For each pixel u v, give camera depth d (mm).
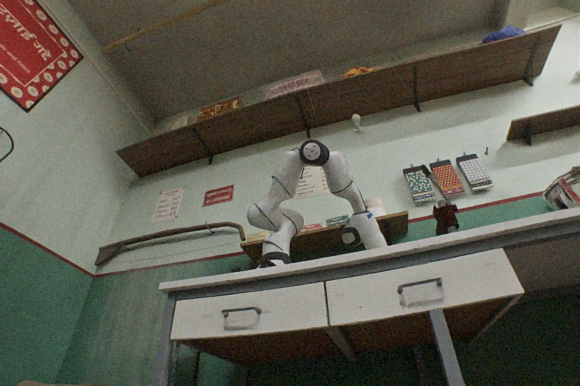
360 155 1881
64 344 1639
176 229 1902
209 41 2508
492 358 1007
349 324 701
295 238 1470
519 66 1768
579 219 649
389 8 2298
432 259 720
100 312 1751
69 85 2060
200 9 1994
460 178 1539
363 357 1167
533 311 1051
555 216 651
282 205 1828
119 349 1541
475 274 660
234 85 2871
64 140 1948
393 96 1979
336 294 748
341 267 790
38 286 1574
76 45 2181
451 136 1739
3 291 1397
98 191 2184
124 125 2622
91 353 1579
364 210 1205
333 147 2005
